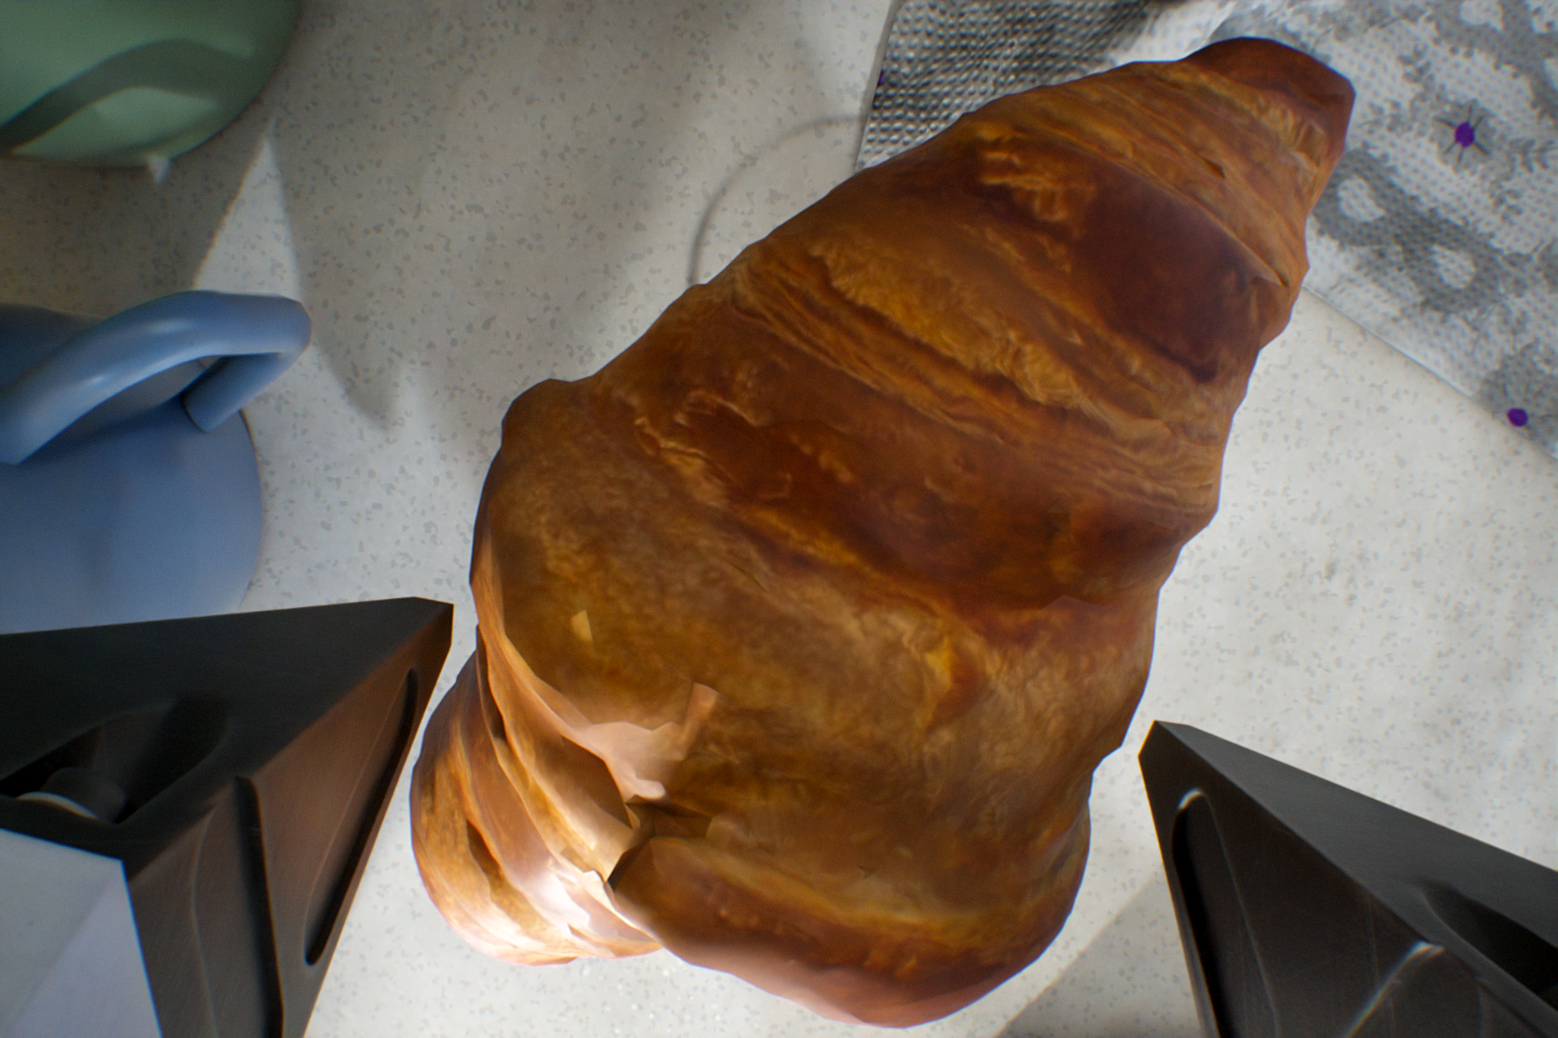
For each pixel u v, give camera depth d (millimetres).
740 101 202
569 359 211
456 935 231
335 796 77
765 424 88
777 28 199
